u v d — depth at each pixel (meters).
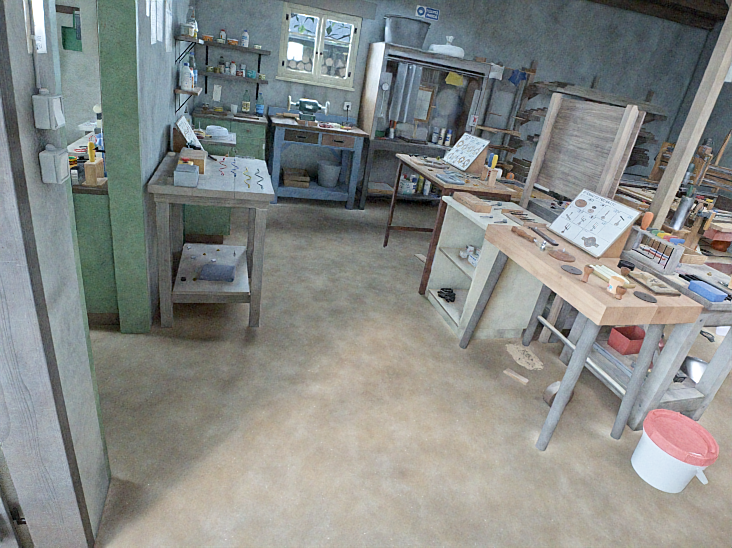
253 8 4.522
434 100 5.282
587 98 5.825
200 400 2.033
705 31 6.086
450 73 4.981
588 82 5.961
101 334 2.341
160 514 1.499
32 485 1.136
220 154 3.366
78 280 1.207
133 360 2.200
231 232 3.963
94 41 1.843
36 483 1.136
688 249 2.603
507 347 2.927
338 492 1.709
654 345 2.021
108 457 1.666
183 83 3.085
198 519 1.508
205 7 4.400
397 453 1.942
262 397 2.123
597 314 1.749
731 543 1.741
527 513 1.753
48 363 1.001
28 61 0.837
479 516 1.708
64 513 1.209
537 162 3.160
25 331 0.945
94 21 1.810
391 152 5.663
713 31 6.031
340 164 5.223
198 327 2.557
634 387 2.120
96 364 2.124
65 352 1.114
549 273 2.024
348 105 5.181
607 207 2.347
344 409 2.143
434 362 2.633
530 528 1.691
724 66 2.269
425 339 2.853
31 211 0.891
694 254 2.563
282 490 1.675
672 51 6.091
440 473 1.877
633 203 4.152
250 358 2.379
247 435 1.893
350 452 1.904
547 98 5.906
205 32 4.503
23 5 0.795
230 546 1.442
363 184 5.126
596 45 5.742
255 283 2.526
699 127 2.411
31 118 0.868
